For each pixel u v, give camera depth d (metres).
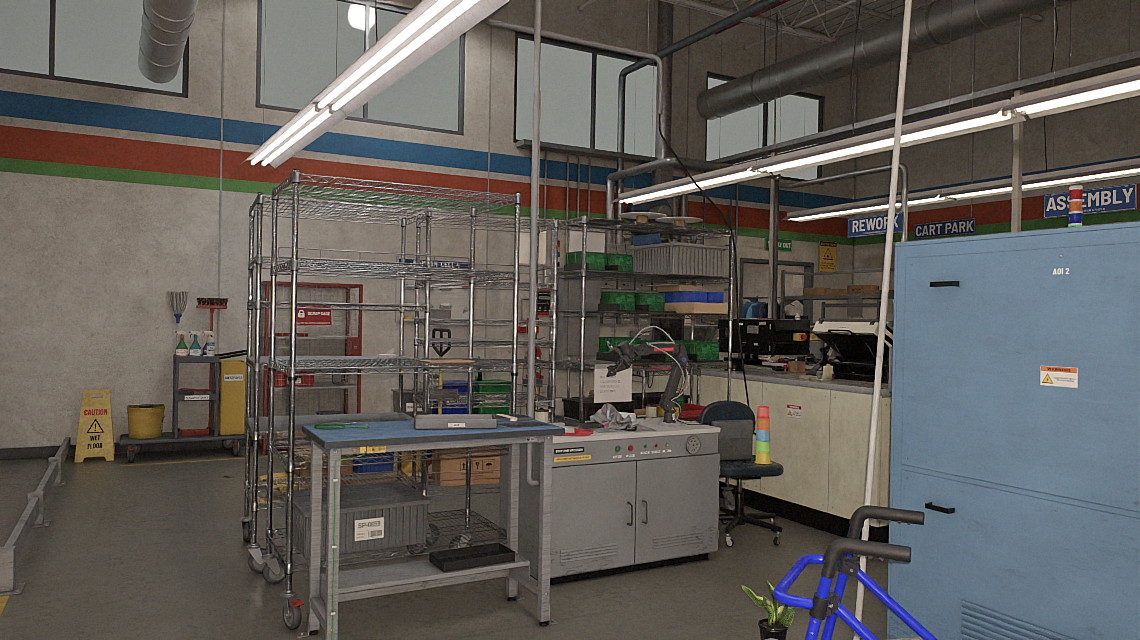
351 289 8.237
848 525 4.838
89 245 7.103
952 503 2.679
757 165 7.330
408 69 4.503
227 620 3.375
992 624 2.544
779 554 4.492
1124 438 2.215
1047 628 2.393
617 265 5.156
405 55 4.262
